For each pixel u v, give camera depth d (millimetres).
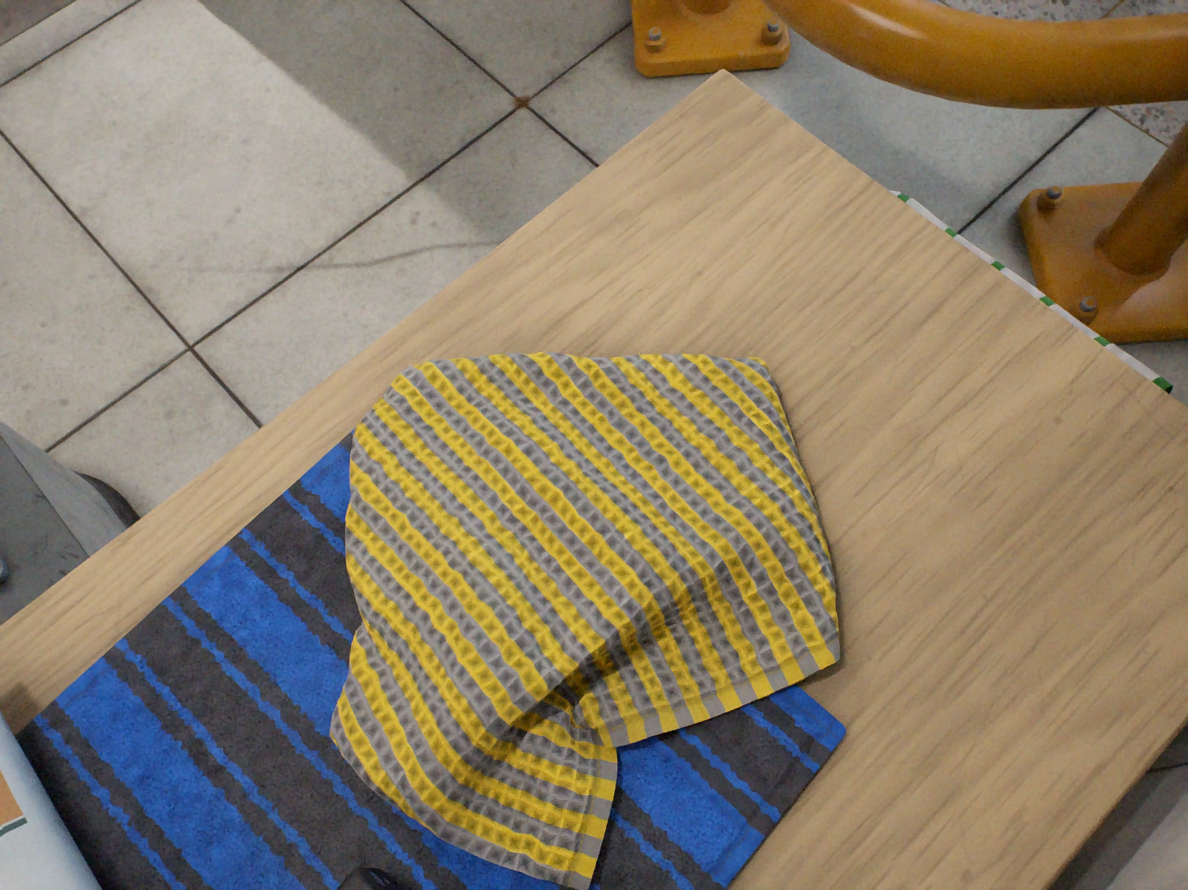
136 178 1429
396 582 478
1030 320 553
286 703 484
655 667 478
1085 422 526
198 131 1459
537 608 462
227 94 1485
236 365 1294
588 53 1483
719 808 454
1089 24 928
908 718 470
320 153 1431
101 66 1521
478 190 1390
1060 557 497
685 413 515
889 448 526
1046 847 444
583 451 503
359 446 512
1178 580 490
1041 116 1387
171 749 478
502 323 572
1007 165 1356
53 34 1554
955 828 449
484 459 500
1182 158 1071
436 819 438
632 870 445
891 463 523
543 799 446
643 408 516
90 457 1250
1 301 1354
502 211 1373
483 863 450
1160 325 1206
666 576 466
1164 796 481
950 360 546
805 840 450
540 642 455
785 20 1019
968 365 544
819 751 462
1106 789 453
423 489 494
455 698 443
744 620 484
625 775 462
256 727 480
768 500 489
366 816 461
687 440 507
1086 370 539
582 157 1404
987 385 538
